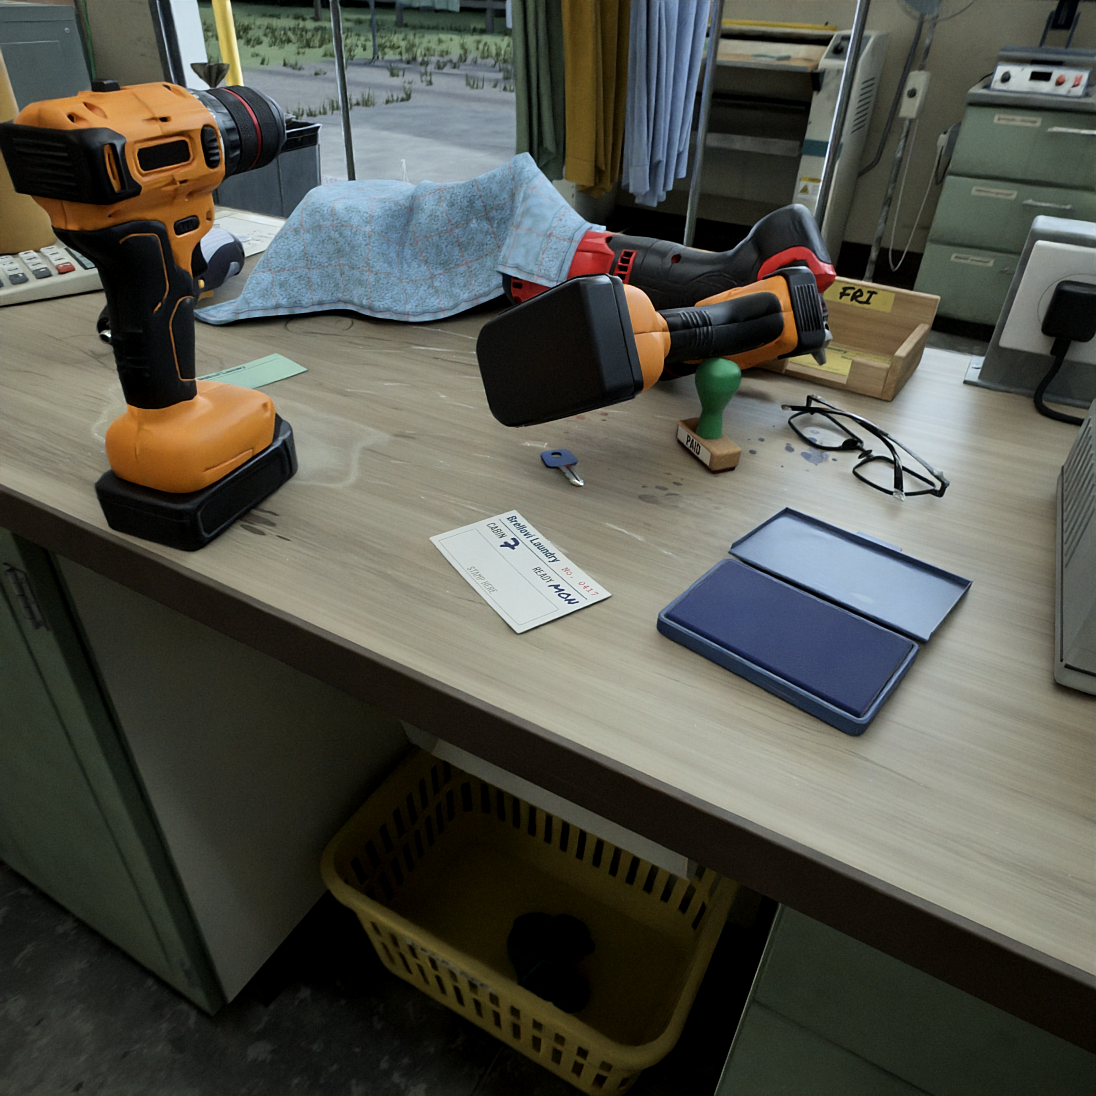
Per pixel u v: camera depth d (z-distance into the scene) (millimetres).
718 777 351
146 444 452
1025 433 627
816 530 501
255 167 474
